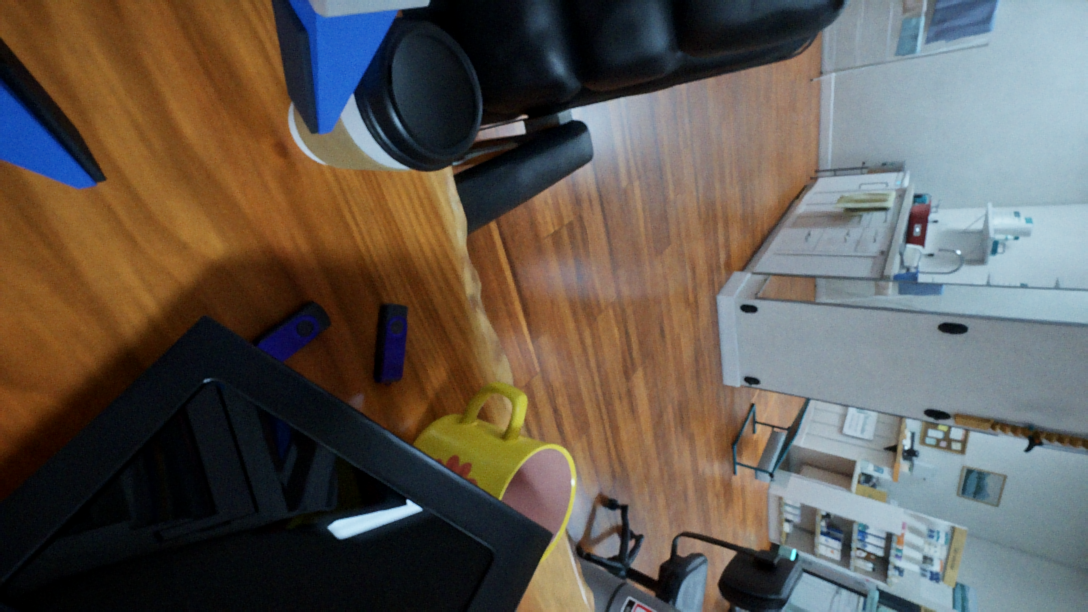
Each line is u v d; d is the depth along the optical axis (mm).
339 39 98
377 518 210
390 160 216
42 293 196
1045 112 4029
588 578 1702
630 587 1659
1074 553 5667
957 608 5620
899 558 4413
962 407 2511
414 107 201
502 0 561
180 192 226
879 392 2734
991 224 3742
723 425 3490
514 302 1550
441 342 361
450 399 375
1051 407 2284
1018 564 5891
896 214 3492
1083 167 4064
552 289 1699
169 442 195
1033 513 5697
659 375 2498
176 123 222
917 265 3700
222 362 207
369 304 311
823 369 2871
